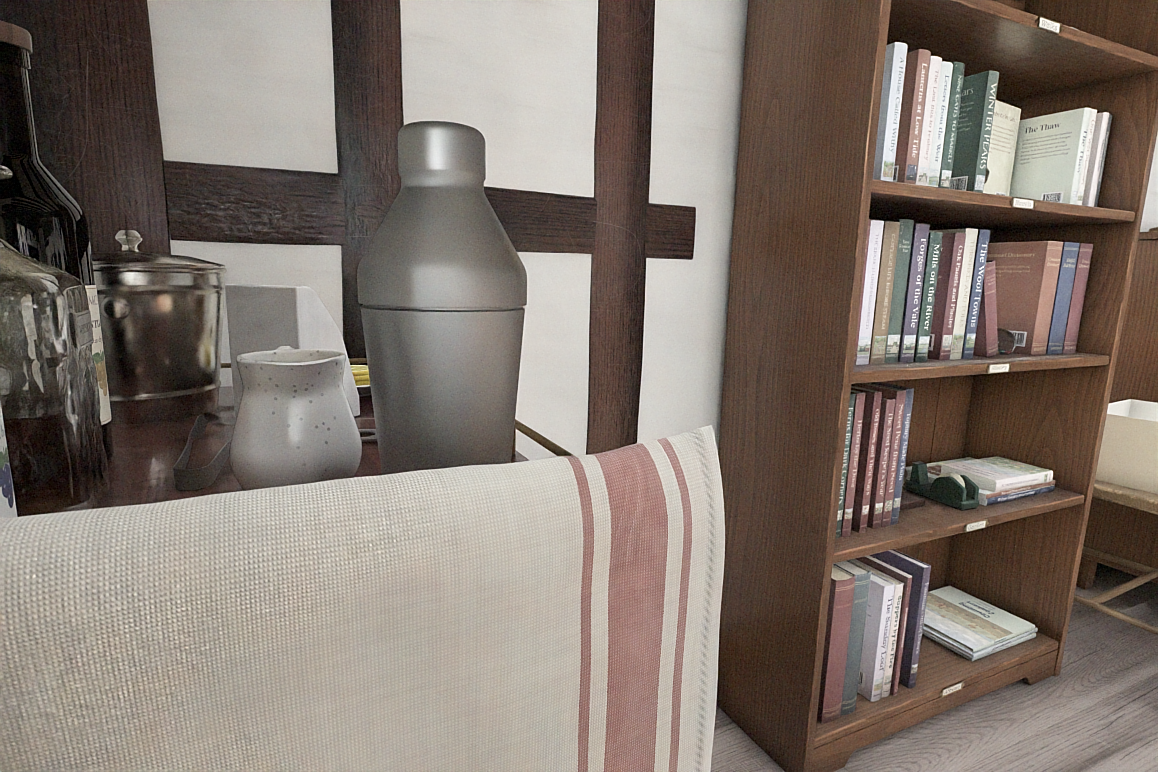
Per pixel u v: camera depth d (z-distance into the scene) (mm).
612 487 242
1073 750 1255
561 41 1030
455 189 313
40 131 766
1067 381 1429
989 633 1445
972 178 1180
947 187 1142
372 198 942
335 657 197
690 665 275
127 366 599
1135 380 1782
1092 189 1328
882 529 1186
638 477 249
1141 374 1769
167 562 174
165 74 813
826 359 1034
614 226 1124
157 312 601
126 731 175
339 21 883
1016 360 1227
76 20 763
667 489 254
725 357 1267
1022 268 1337
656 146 1138
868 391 1128
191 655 178
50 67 760
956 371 1133
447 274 297
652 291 1188
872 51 923
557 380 1134
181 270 609
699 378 1271
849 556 1093
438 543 205
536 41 1012
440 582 207
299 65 876
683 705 277
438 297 298
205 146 845
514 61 1003
